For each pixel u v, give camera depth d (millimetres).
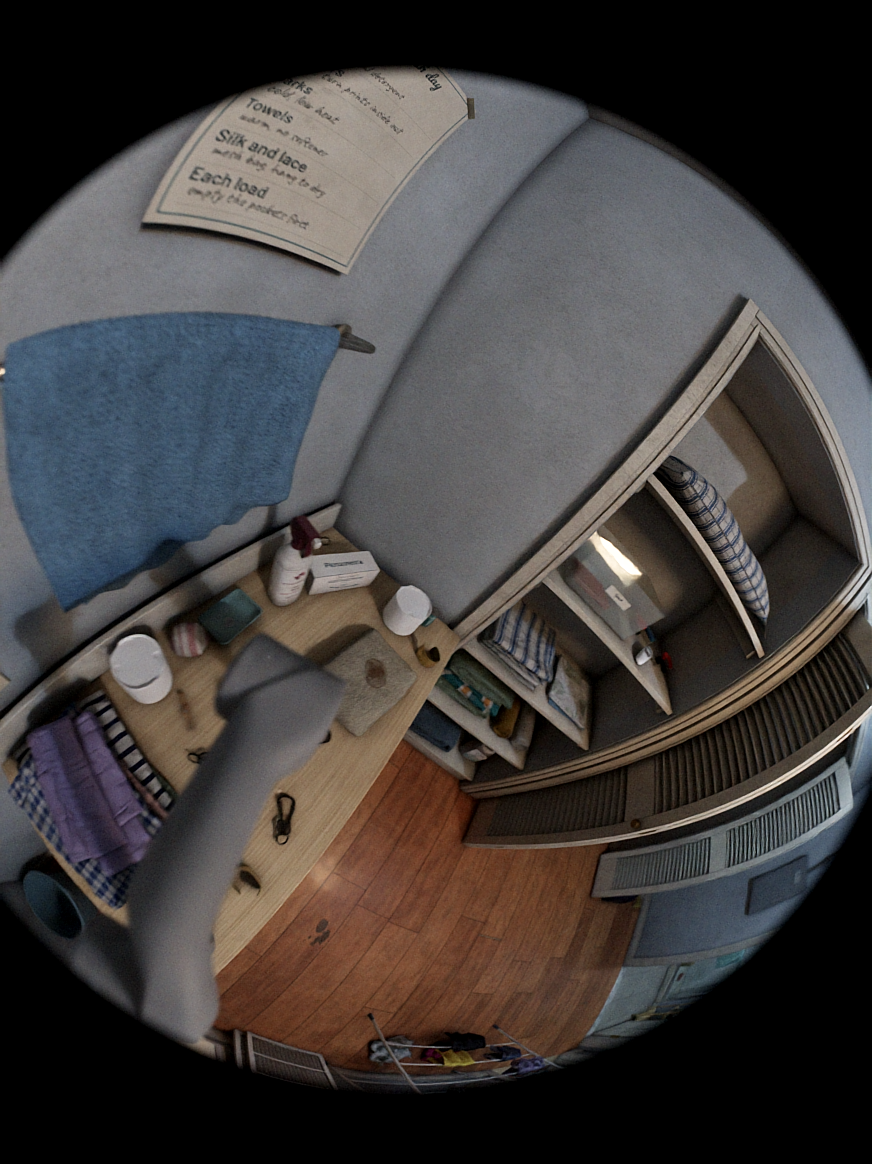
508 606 778
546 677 912
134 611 436
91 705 312
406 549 871
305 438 565
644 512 804
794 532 430
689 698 638
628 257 247
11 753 154
